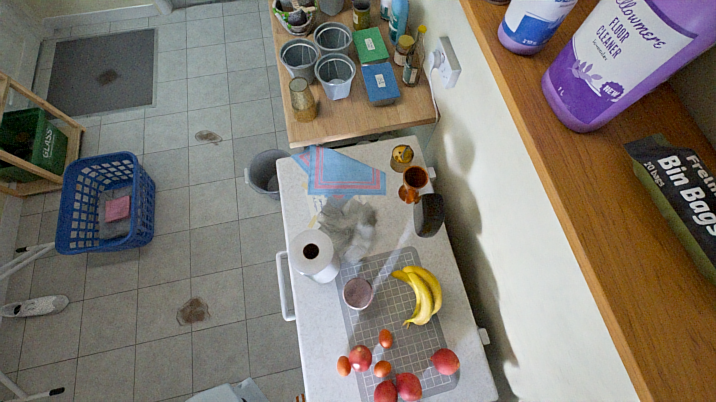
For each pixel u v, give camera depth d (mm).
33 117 1921
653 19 257
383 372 901
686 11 237
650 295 313
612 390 613
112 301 1792
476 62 877
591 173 360
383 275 1043
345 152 1209
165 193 2033
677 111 394
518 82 406
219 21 2581
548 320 776
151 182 2056
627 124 386
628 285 316
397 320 994
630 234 335
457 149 1115
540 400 886
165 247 1908
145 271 1855
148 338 1727
